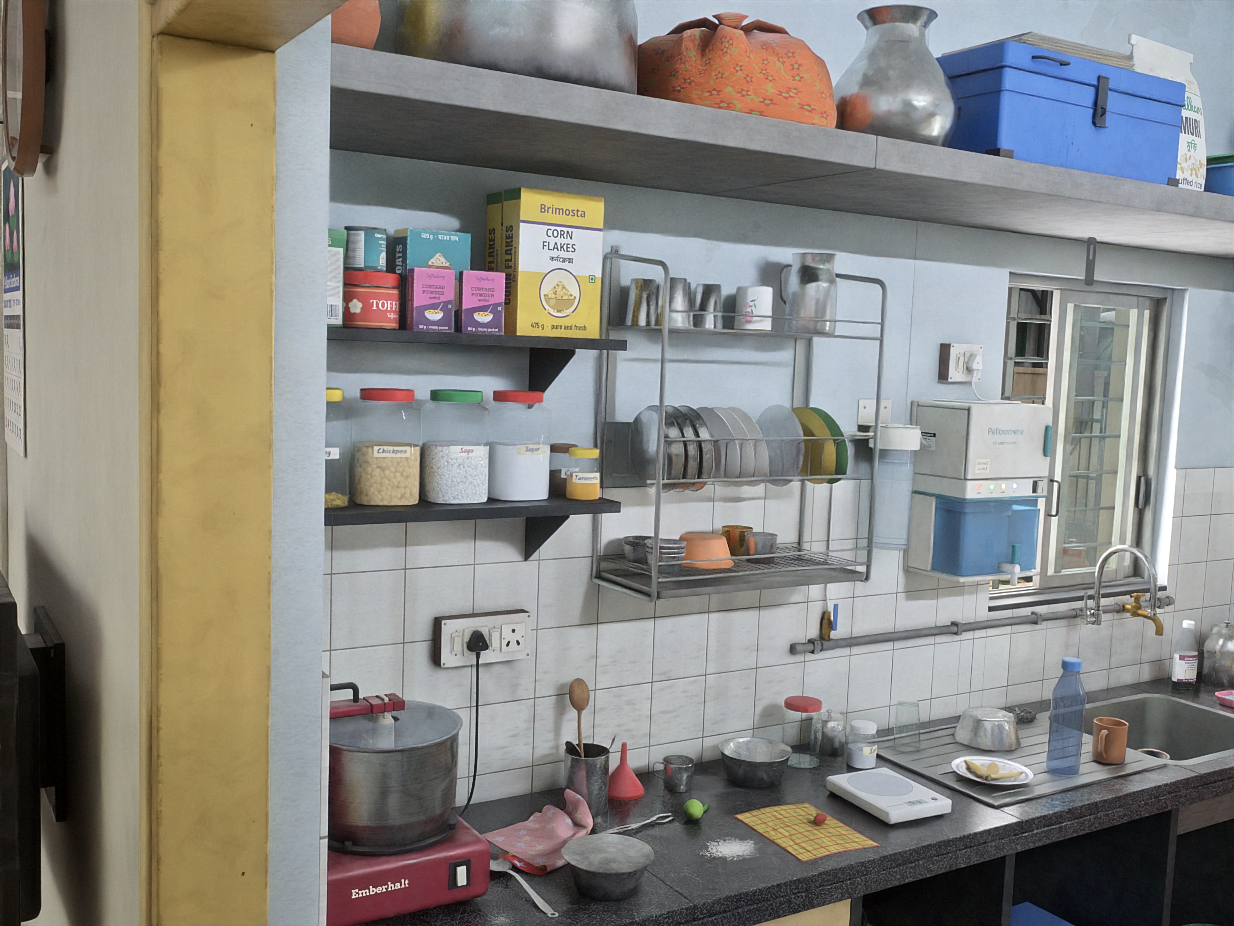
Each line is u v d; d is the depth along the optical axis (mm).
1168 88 2769
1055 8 3206
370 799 1961
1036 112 2553
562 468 2444
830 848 2359
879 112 2386
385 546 2358
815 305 2660
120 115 1039
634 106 1928
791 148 2103
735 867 2257
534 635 2555
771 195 2640
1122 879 2985
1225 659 3675
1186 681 3600
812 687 2989
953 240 3095
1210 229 2957
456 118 1874
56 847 1539
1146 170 2764
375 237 2165
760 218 2765
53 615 1520
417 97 1738
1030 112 2543
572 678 2617
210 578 960
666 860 2276
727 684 2845
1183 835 3605
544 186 2468
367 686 2369
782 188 2522
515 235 2258
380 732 2064
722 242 2716
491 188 2407
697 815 2463
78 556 1314
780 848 2352
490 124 1914
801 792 2658
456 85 1767
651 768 2754
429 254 2248
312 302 1035
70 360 1339
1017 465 3010
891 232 2981
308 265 1030
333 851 1982
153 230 925
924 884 2766
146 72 920
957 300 3125
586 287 2345
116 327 1077
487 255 2367
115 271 1076
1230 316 3763
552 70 1926
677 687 2769
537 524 2471
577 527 2584
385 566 2363
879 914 2894
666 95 2188
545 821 2406
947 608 3215
